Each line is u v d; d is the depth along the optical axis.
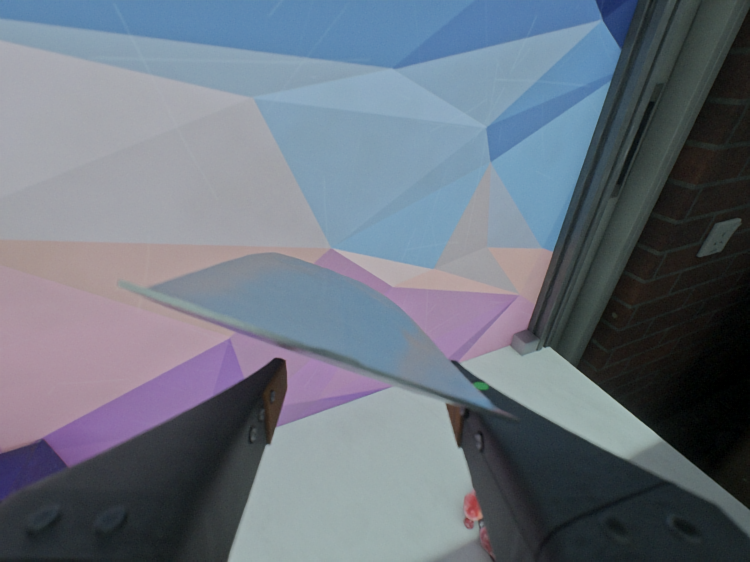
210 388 0.497
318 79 0.349
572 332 0.962
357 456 0.553
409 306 0.573
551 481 0.066
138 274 0.377
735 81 0.596
